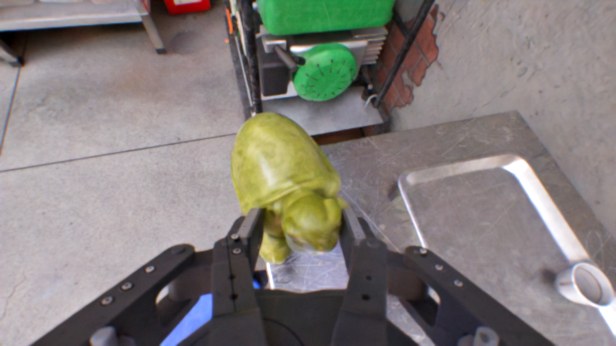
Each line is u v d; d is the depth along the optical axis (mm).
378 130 1042
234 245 108
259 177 150
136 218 1029
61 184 1055
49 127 1157
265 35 711
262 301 80
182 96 1308
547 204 416
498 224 407
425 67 815
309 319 73
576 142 480
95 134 1166
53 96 1228
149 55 1402
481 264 376
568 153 495
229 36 1103
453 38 693
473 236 394
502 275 373
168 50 1432
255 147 152
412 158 448
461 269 370
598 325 357
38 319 857
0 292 877
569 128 486
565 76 476
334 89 837
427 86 823
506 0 547
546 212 417
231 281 79
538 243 400
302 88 805
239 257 100
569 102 478
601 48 422
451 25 691
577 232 421
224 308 69
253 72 662
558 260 392
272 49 722
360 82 1000
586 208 443
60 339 64
